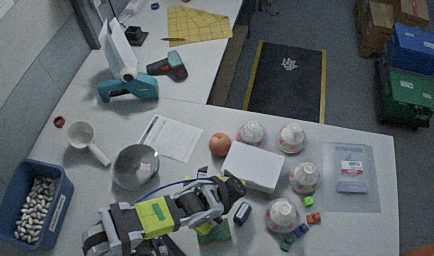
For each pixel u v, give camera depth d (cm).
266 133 102.2
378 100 217.3
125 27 133.9
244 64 247.4
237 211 82.9
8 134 83.7
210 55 125.7
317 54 258.3
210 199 61.0
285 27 277.9
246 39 265.3
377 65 237.4
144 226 50.9
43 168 84.0
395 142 211.9
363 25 260.8
